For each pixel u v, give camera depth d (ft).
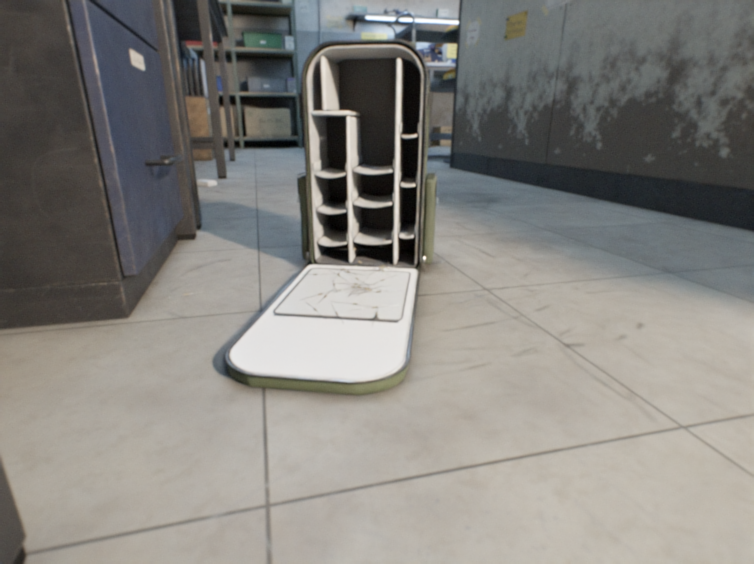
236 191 5.443
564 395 1.328
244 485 0.997
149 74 2.357
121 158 1.742
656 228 3.466
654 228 3.467
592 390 1.353
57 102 1.566
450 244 3.012
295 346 1.517
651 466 1.054
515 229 3.445
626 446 1.119
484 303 2.012
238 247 2.941
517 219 3.811
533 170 5.930
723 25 3.455
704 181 3.685
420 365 1.492
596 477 1.020
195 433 1.165
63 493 0.979
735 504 0.952
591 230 3.407
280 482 1.005
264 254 2.781
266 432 1.168
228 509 0.935
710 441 1.138
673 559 0.831
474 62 7.245
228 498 0.963
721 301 2.036
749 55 3.294
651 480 1.013
